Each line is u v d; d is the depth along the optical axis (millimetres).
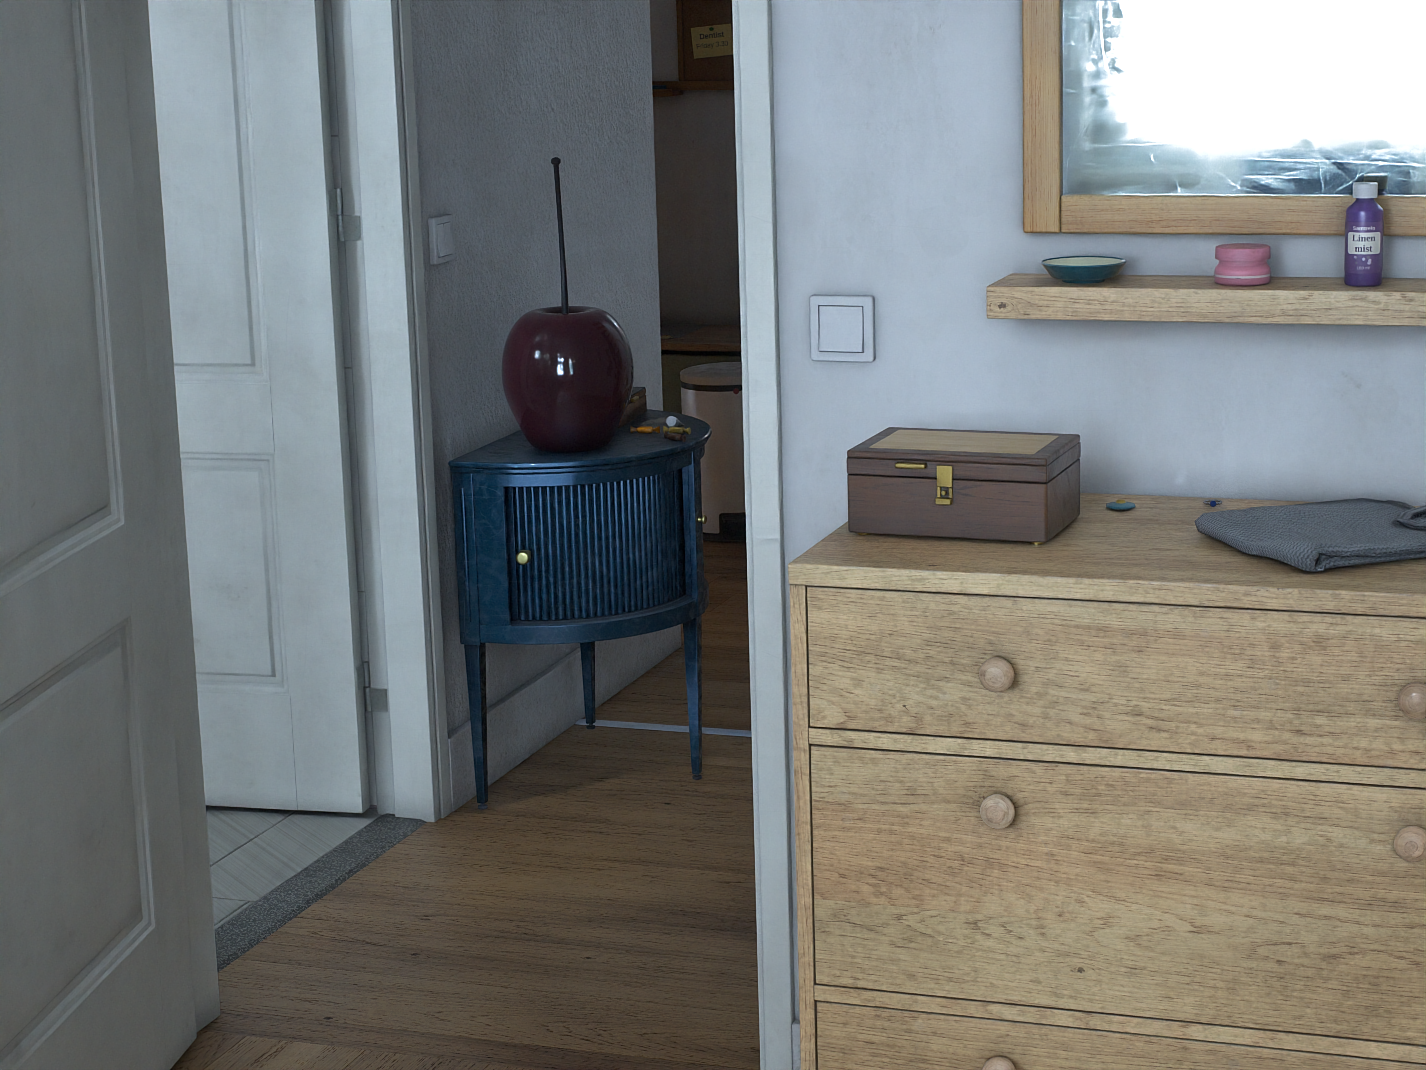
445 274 4796
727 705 5527
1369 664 2742
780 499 3390
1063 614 2837
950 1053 2986
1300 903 2819
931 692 2903
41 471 3294
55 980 3343
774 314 3335
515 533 4791
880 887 2971
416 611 4752
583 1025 3901
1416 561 2846
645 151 5703
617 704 5557
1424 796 2753
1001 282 3155
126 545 3571
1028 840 2903
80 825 3422
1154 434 3227
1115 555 2913
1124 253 3193
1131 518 3096
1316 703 2769
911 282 3285
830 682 2939
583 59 5357
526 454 4785
